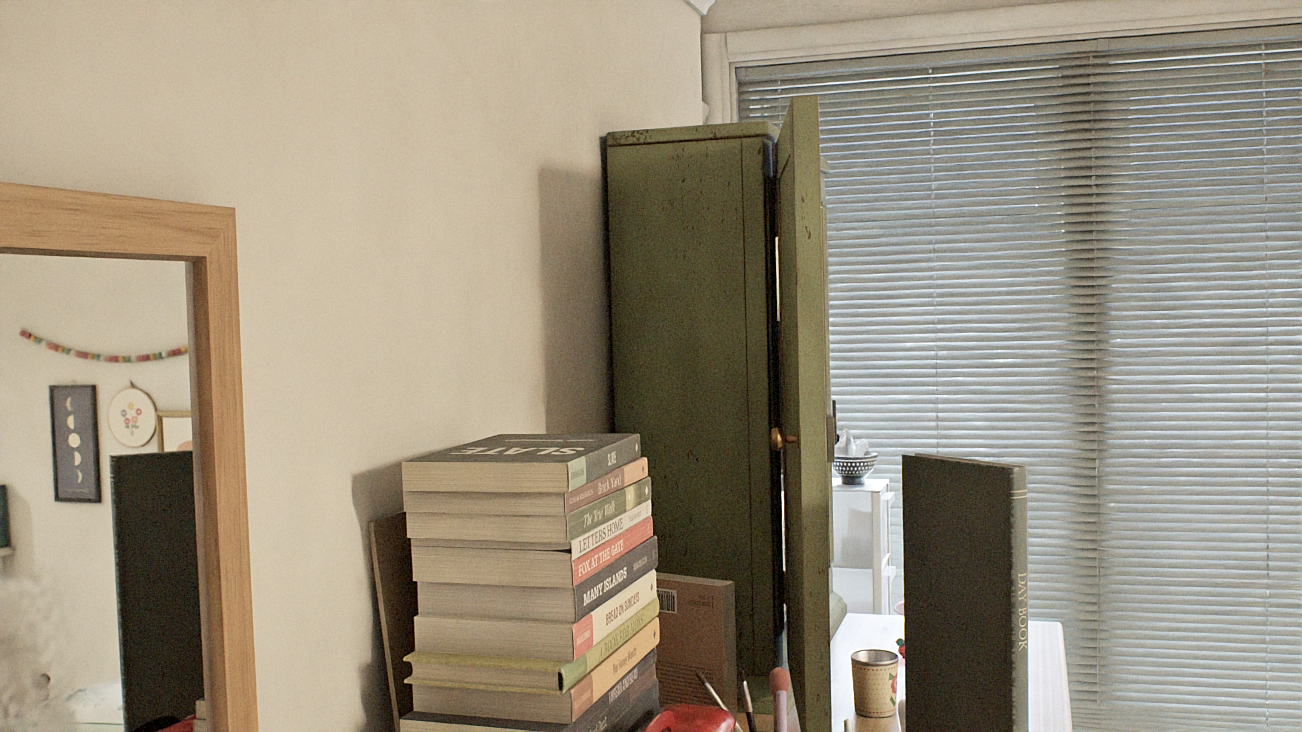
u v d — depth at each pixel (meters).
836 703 1.433
